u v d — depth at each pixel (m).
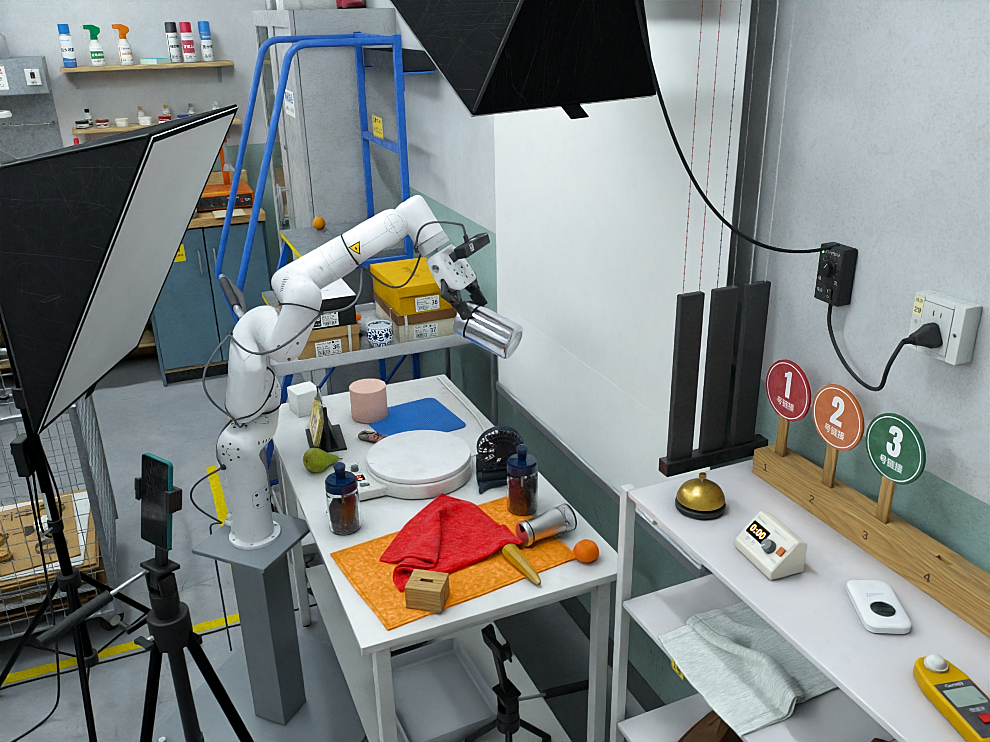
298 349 1.914
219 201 4.360
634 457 2.015
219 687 1.580
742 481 1.556
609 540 2.401
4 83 3.937
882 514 1.341
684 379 1.553
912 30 1.234
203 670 1.561
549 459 2.692
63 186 1.687
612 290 1.980
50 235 1.717
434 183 3.259
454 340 2.760
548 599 1.671
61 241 1.704
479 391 3.183
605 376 2.081
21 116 4.263
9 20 4.113
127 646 2.648
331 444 2.236
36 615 2.309
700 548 1.367
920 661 1.095
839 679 1.099
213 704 2.404
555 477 2.672
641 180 1.792
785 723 1.343
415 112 3.324
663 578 2.158
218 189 4.470
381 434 2.258
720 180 1.554
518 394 2.611
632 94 1.466
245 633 2.249
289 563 3.031
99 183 1.639
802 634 1.178
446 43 1.299
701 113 1.572
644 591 2.262
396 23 3.355
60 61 4.253
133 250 1.799
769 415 1.670
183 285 4.318
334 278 1.957
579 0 1.299
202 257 4.308
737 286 1.696
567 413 2.313
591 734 1.918
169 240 2.036
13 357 1.814
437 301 2.766
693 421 1.598
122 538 3.193
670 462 1.608
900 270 1.325
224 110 1.942
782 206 1.541
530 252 2.359
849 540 1.380
